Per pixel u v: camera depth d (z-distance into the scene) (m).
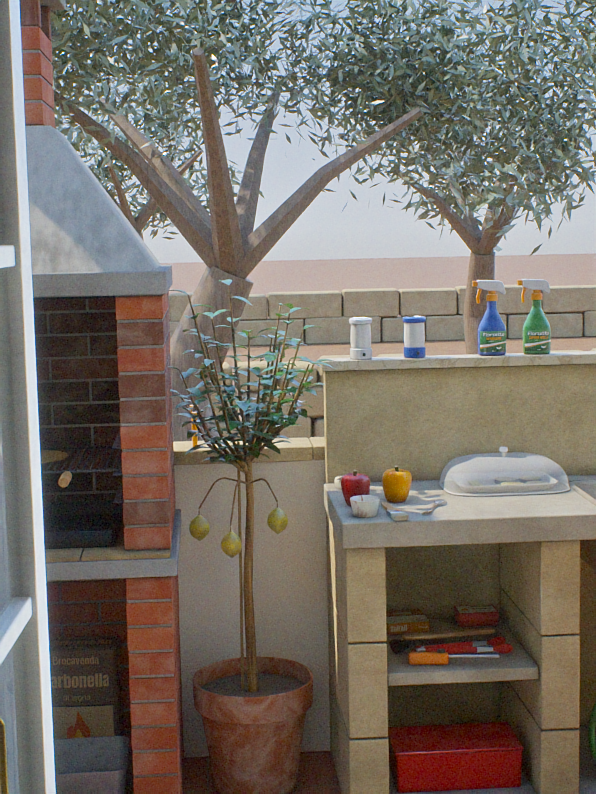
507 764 3.571
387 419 3.860
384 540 3.360
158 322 3.270
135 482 3.316
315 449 3.907
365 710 3.447
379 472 3.879
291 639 3.988
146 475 3.320
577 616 3.453
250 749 3.636
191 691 3.986
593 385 3.891
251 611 3.720
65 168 3.363
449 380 3.859
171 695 3.372
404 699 3.972
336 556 3.653
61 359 3.725
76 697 3.685
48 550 3.368
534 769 3.568
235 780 3.675
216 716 3.626
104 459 3.767
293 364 3.546
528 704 3.622
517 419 3.888
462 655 3.505
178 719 3.535
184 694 3.986
